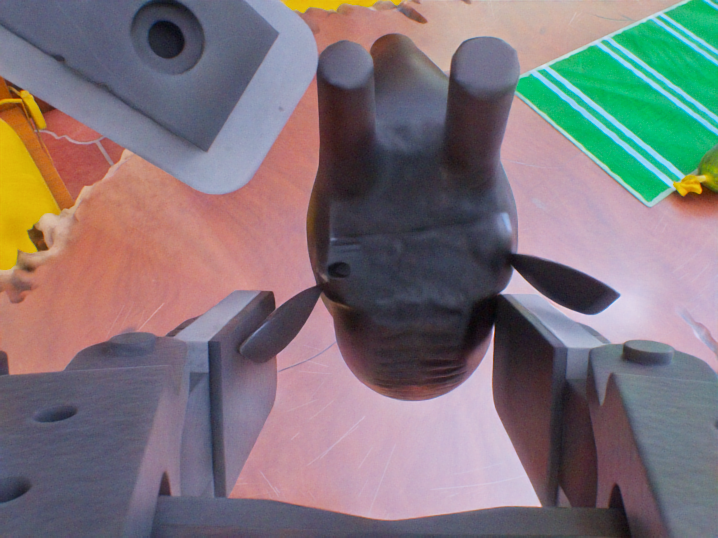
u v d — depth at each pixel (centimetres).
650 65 62.3
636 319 43.8
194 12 5.2
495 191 9.5
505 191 9.6
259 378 9.5
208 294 41.0
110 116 5.7
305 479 34.7
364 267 9.8
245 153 6.4
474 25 62.9
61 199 83.0
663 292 45.5
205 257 42.6
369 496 34.6
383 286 9.8
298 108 52.5
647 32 65.9
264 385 9.9
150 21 5.2
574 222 48.5
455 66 7.1
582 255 46.7
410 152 9.1
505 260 9.7
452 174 9.1
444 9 63.9
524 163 51.8
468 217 9.5
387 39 12.9
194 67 5.3
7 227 71.0
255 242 43.9
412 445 36.6
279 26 6.1
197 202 45.3
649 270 46.6
